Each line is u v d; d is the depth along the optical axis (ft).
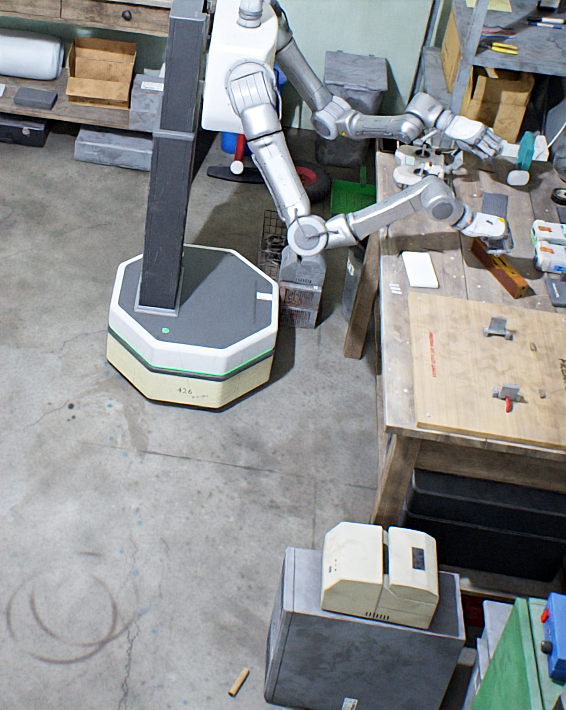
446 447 8.420
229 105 10.092
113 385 12.048
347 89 14.957
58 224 14.280
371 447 11.552
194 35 9.958
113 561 10.251
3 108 15.190
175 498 10.873
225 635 9.710
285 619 8.591
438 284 9.515
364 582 8.275
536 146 12.685
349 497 11.009
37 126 15.496
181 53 10.074
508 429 8.125
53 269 13.554
